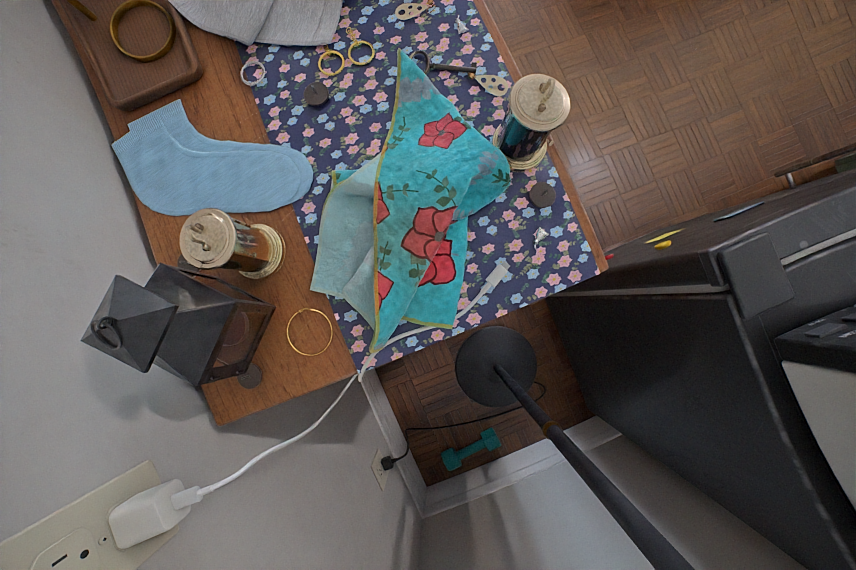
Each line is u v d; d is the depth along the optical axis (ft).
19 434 0.763
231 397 1.278
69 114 1.228
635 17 4.248
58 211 1.041
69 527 0.767
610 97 4.208
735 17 4.255
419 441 4.059
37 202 0.995
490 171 1.154
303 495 1.721
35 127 1.090
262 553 1.277
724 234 1.586
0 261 0.857
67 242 1.028
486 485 3.599
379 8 1.326
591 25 4.240
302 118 1.309
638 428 2.763
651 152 4.191
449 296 1.266
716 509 2.196
